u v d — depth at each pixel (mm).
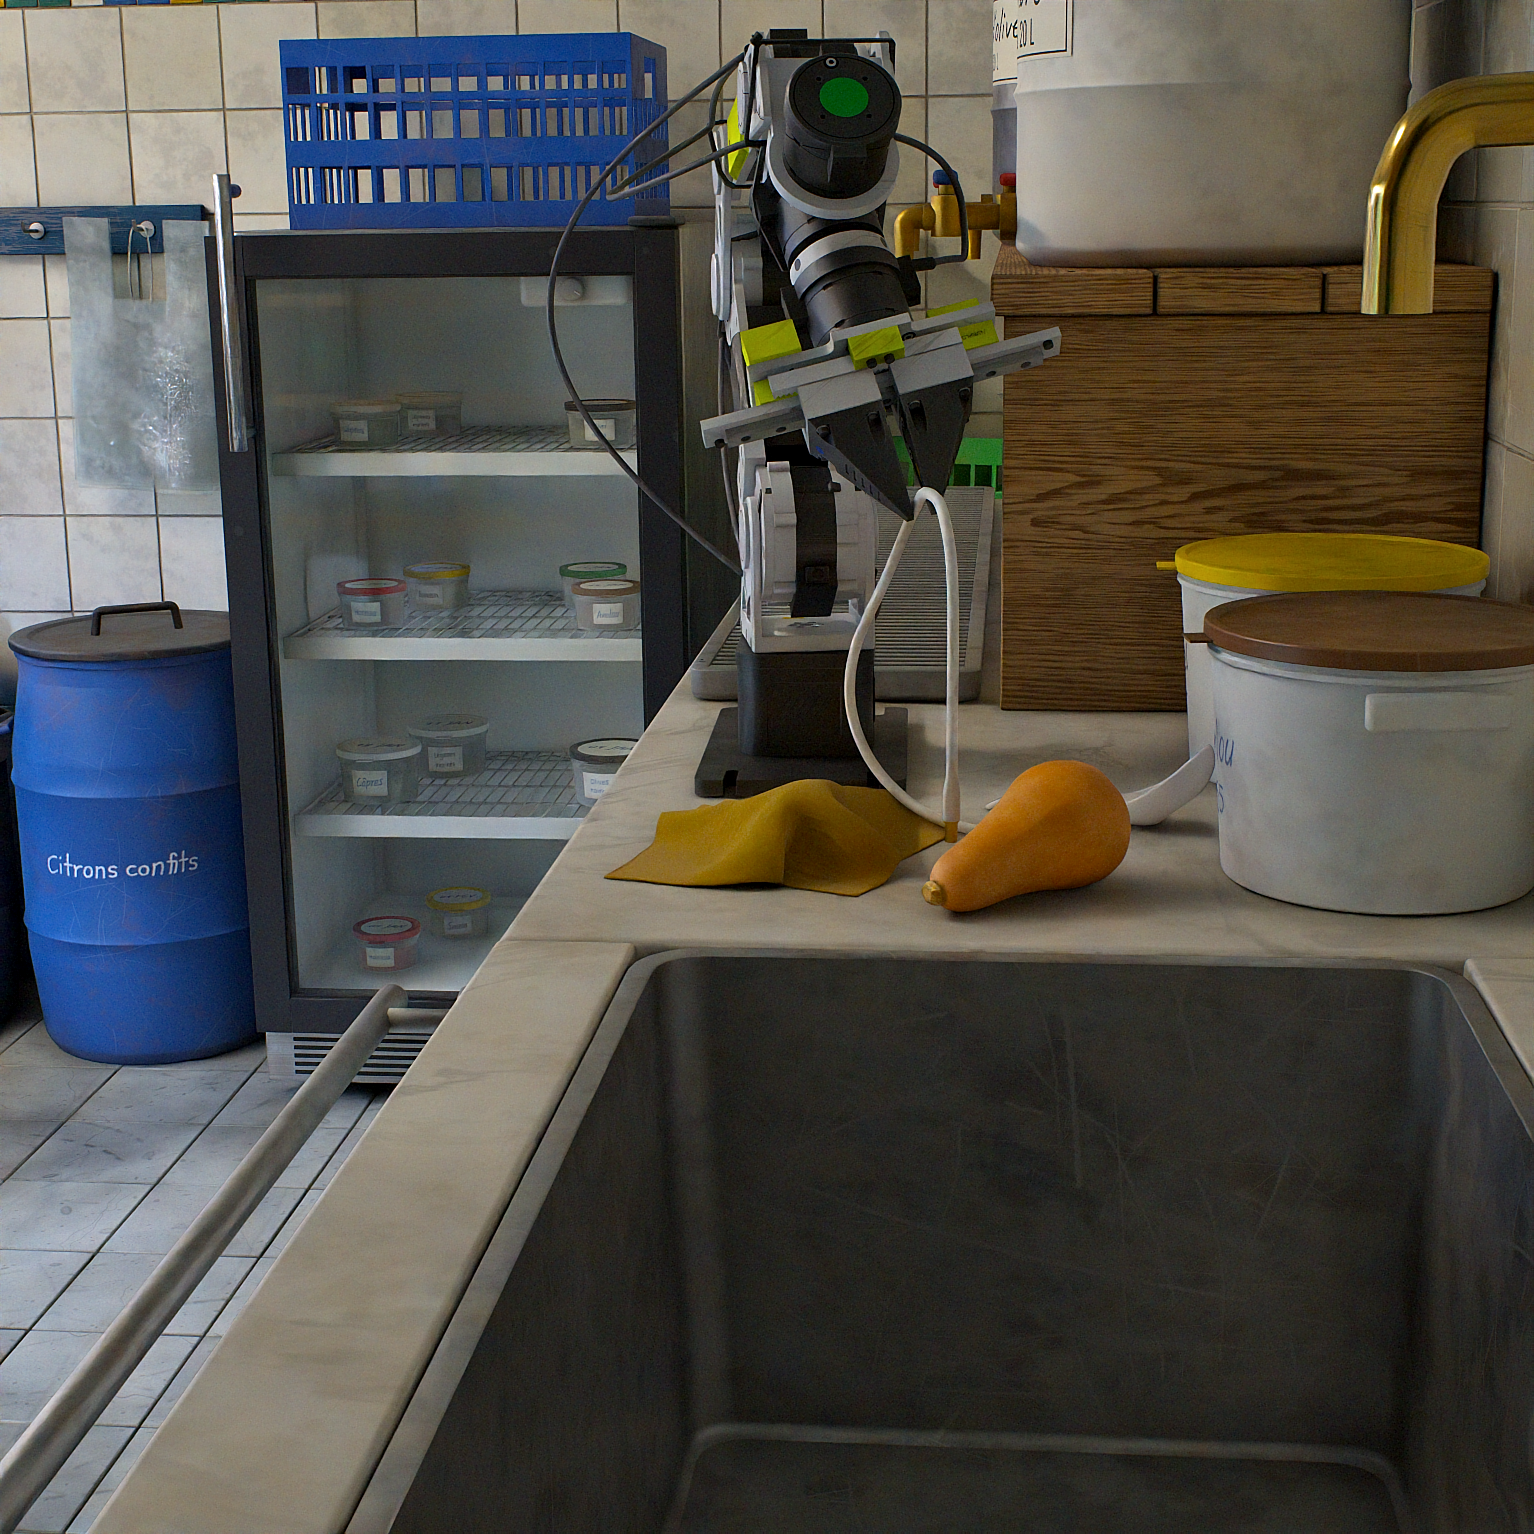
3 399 3627
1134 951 1132
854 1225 1157
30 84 3514
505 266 2960
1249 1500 1114
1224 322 1581
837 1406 1175
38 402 3622
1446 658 1131
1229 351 1585
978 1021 1131
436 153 3073
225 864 3404
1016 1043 1131
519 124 3452
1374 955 1121
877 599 1334
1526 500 1459
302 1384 725
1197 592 1422
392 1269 802
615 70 3331
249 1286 2731
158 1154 3117
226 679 3384
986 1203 1148
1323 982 1110
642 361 2969
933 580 2087
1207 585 1410
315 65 3064
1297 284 1563
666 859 1291
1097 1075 1130
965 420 1300
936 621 1885
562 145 3054
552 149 3057
